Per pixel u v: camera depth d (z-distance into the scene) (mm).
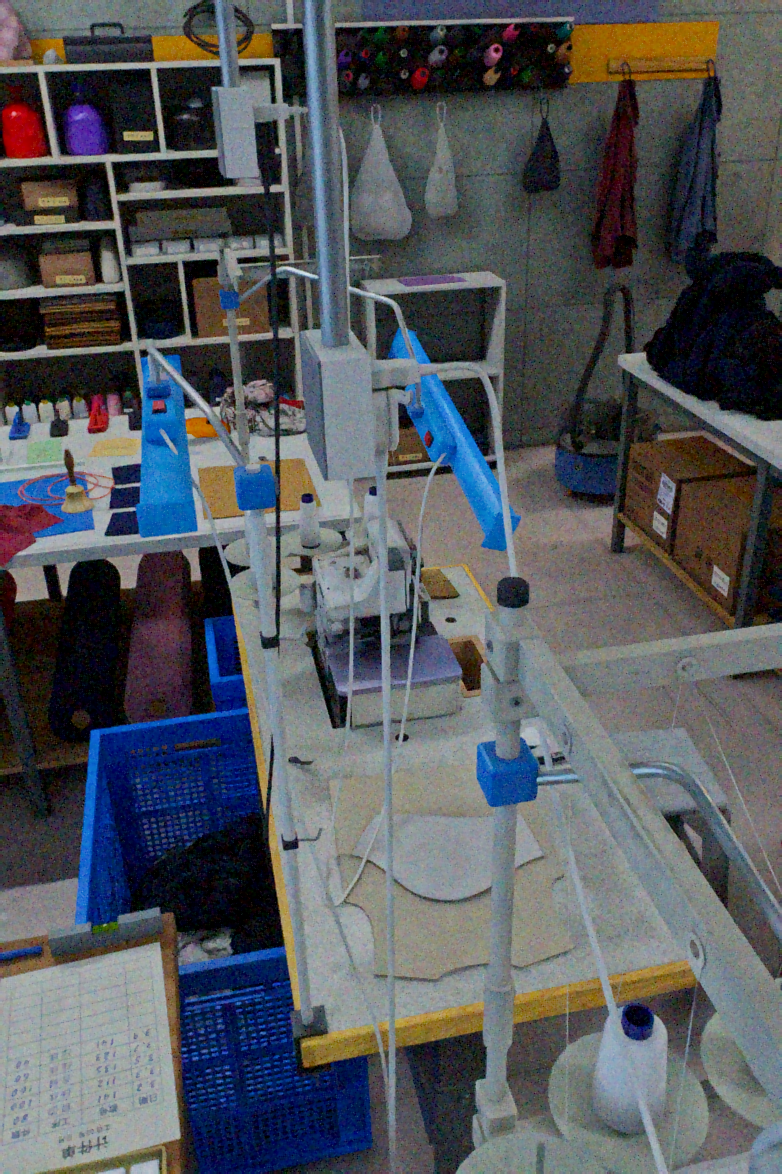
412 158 4397
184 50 4020
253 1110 1747
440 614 2134
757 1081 885
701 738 2966
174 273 4382
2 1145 1133
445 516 4425
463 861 1472
